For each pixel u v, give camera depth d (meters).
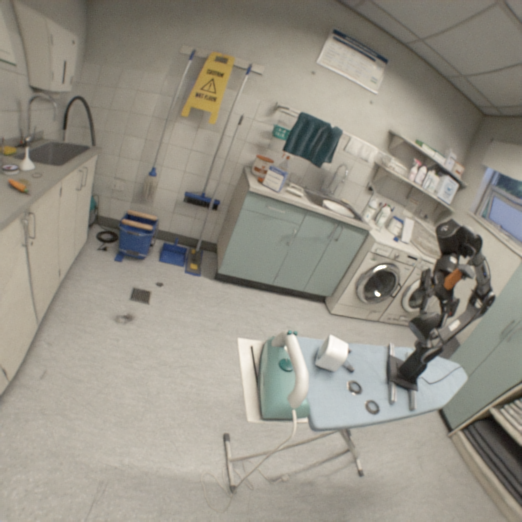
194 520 0.871
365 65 1.998
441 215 2.965
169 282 2.249
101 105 1.914
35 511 0.743
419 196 2.826
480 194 2.436
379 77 2.067
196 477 1.069
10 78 1.098
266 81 2.050
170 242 2.732
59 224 1.385
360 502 1.126
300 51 1.912
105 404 1.214
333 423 0.666
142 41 1.669
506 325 1.534
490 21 1.270
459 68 1.762
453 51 1.599
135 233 2.094
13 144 1.226
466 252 0.612
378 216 2.661
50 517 0.743
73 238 1.710
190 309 2.089
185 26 1.662
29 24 1.081
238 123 2.013
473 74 1.734
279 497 1.084
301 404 0.619
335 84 2.108
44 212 1.129
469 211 2.505
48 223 1.215
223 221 2.709
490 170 2.278
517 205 2.042
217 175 2.457
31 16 1.069
